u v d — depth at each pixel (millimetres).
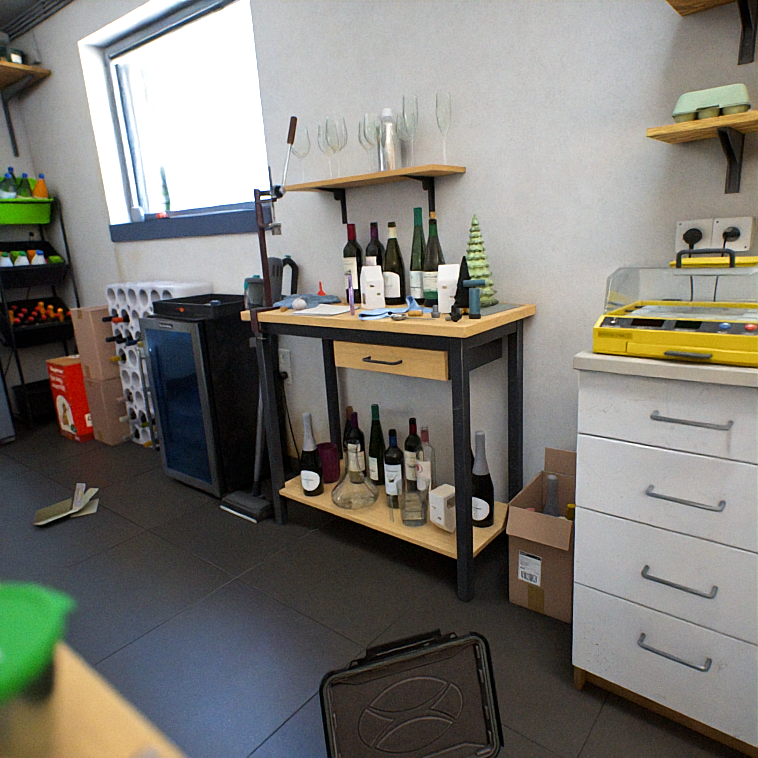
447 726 1231
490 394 2063
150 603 1896
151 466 3066
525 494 1812
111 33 3155
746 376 1018
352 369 2480
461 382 1614
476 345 1659
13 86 3682
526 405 1981
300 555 2120
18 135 3917
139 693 1522
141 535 2342
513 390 1916
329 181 2052
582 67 1624
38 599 310
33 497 2775
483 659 1248
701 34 1437
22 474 3071
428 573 1961
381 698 1197
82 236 3783
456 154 1931
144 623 1798
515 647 1598
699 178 1507
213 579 2005
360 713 1185
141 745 307
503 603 1784
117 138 3481
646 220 1608
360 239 2283
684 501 1115
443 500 1843
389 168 1999
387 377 2361
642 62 1530
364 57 2075
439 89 1916
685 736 1306
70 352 4325
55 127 3663
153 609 1864
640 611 1269
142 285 3012
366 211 2231
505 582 1888
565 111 1679
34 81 3649
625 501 1232
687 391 1103
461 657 1252
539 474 1904
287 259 2486
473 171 1905
